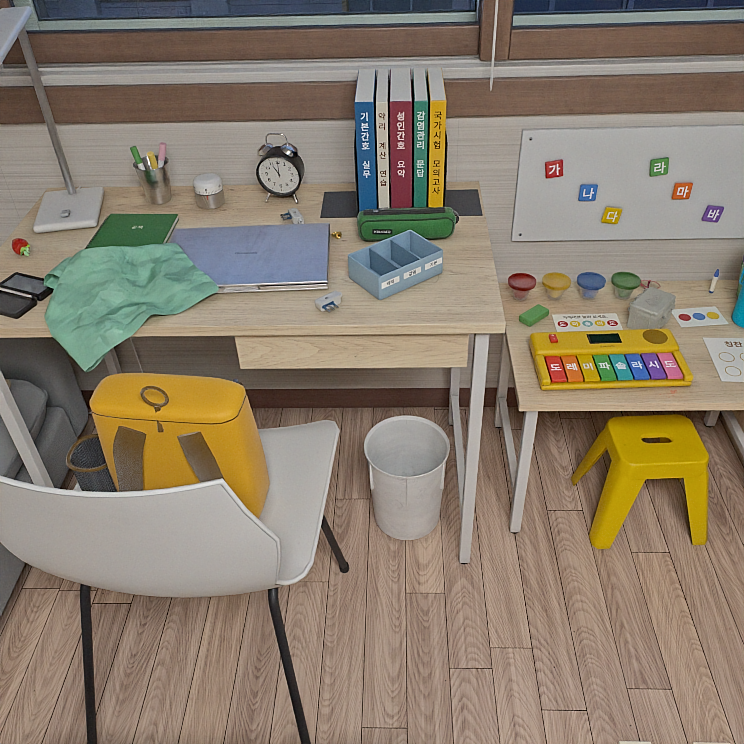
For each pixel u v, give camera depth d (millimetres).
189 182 1749
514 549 1795
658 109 1599
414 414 2169
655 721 1473
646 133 1639
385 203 1522
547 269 1881
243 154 1702
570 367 1556
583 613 1658
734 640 1600
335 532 1848
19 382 1783
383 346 1340
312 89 1586
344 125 1653
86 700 1364
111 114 1631
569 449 2044
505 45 1554
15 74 1610
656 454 1683
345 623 1654
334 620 1661
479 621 1649
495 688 1532
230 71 1592
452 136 1665
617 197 1737
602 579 1724
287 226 1517
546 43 1551
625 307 1765
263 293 1367
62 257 1485
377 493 1751
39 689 1558
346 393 2162
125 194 1693
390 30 1577
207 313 1323
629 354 1584
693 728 1461
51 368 1827
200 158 1710
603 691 1521
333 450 1400
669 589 1700
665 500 1899
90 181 1753
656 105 1594
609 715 1484
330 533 1618
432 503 1757
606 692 1520
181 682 1560
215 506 945
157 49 1612
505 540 1816
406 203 1521
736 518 1849
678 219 1771
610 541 1778
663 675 1544
